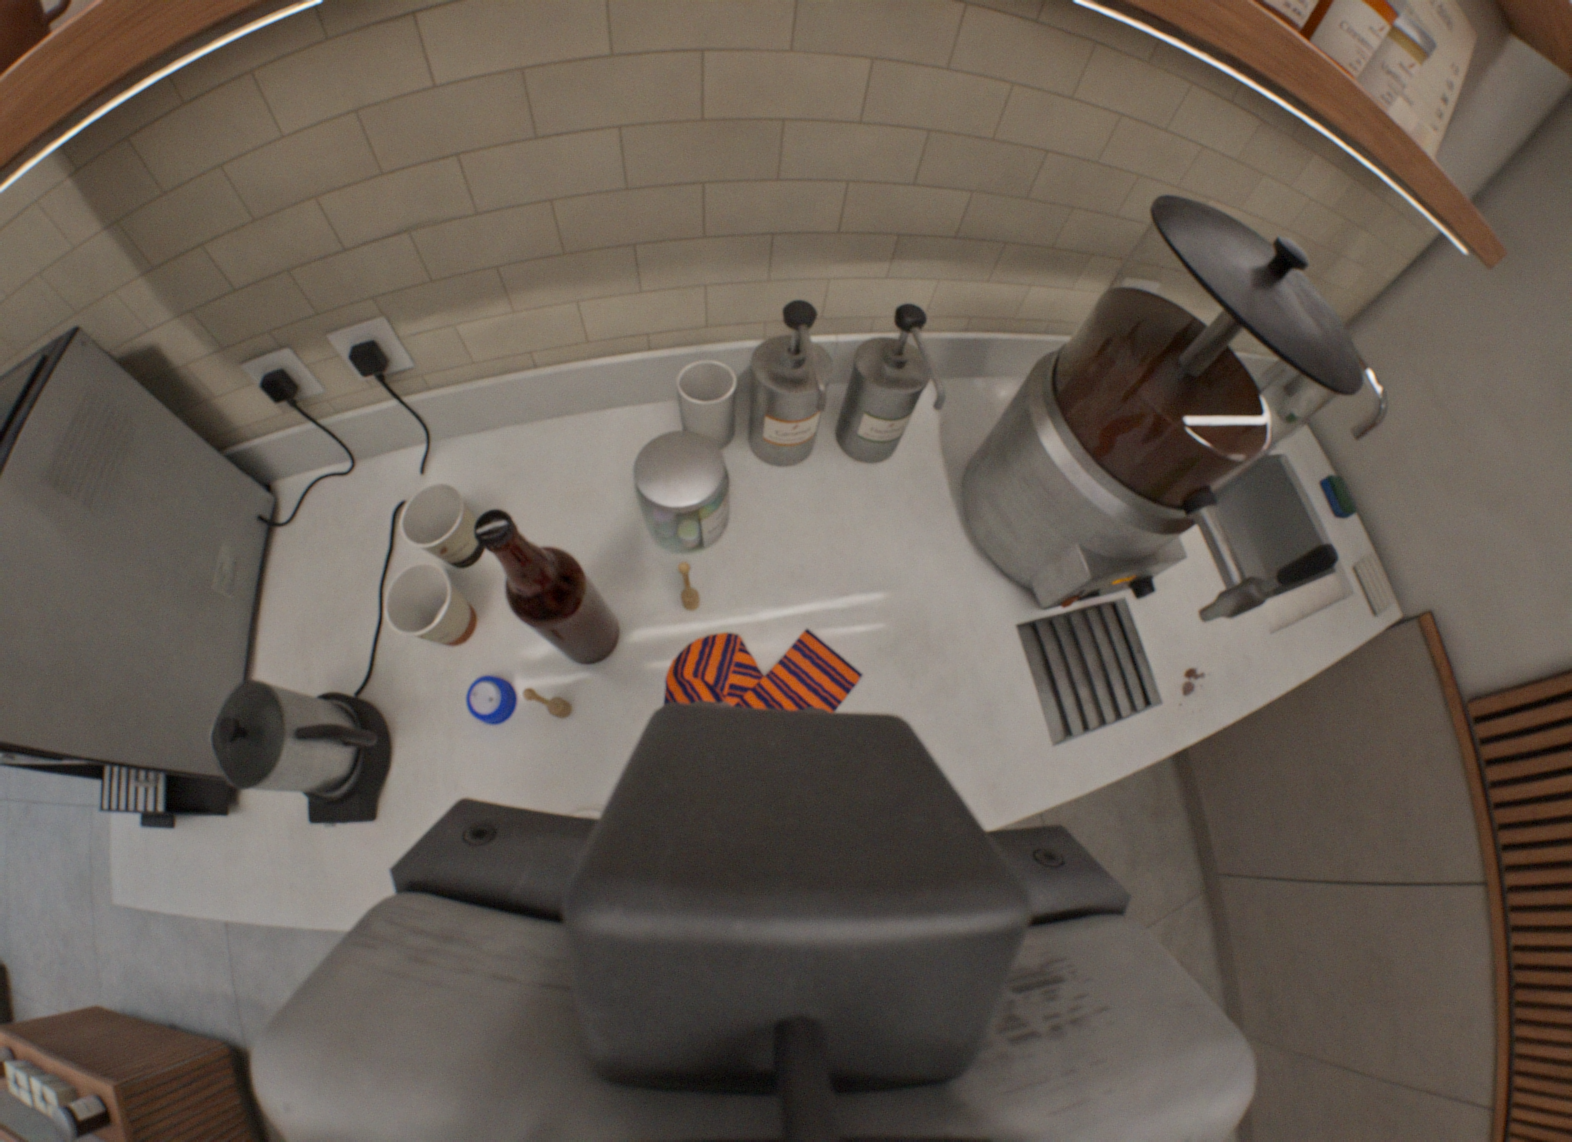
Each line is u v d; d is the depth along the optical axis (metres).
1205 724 0.586
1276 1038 0.895
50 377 0.200
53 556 0.215
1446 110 0.241
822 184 0.452
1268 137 0.383
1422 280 0.548
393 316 0.454
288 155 0.260
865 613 0.605
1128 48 0.313
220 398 0.436
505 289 0.477
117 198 0.192
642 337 0.596
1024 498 0.526
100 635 0.262
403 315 0.458
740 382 0.698
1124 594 0.653
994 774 0.542
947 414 0.743
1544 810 0.358
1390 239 0.508
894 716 0.060
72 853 0.813
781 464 0.665
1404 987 0.567
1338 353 0.257
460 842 0.055
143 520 0.328
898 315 0.499
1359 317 0.716
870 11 0.293
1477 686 0.549
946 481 0.693
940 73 0.350
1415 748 0.679
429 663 0.525
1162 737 0.575
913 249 0.547
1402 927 0.623
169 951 0.819
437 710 0.506
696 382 0.635
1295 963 0.908
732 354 0.645
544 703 0.464
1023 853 0.064
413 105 0.276
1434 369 0.579
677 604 0.587
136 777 0.303
